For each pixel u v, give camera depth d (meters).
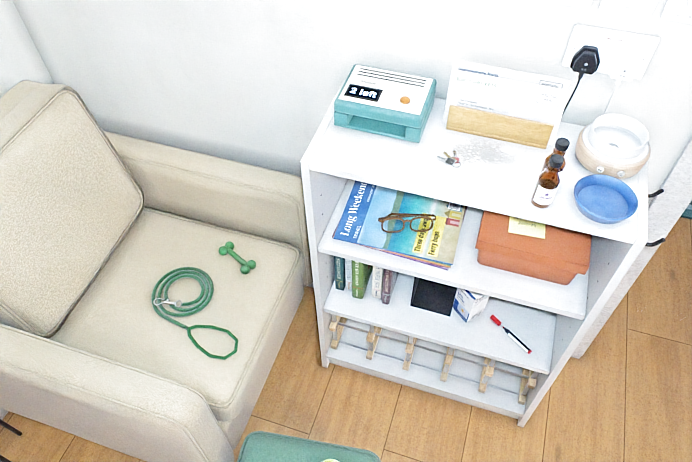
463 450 1.646
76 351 1.212
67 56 1.515
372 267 1.593
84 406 1.191
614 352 1.833
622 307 1.937
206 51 1.346
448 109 1.128
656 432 1.672
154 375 1.176
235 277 1.515
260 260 1.546
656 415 1.703
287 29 1.225
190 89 1.462
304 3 1.163
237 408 1.353
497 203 1.021
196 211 1.662
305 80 1.317
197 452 1.246
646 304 1.944
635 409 1.716
